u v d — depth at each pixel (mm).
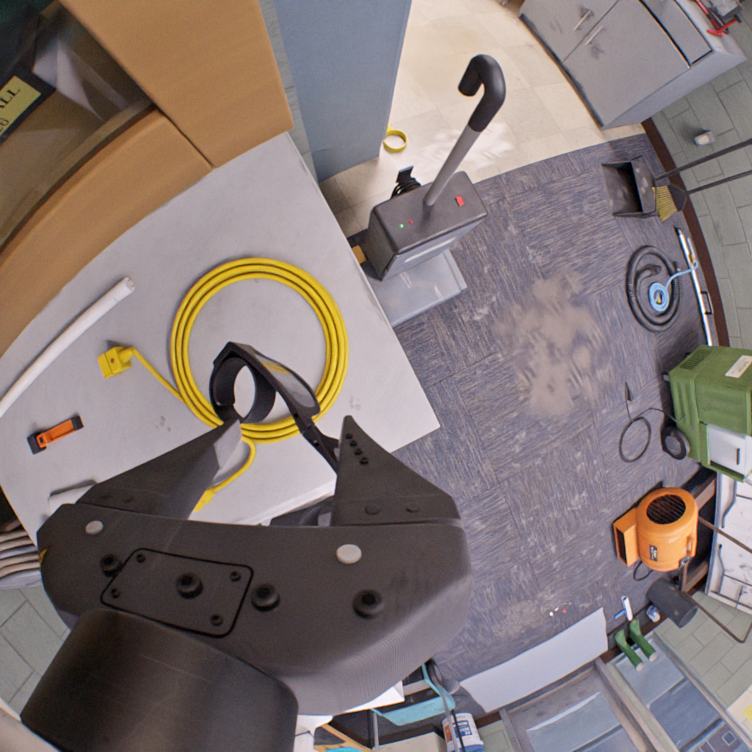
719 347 1281
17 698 341
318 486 539
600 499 1631
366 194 1345
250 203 471
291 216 479
